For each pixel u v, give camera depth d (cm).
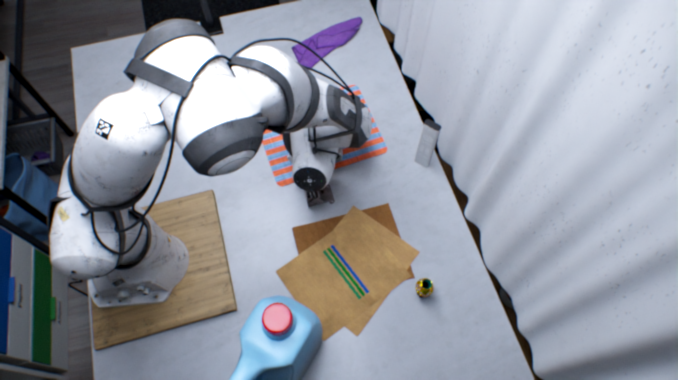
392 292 113.8
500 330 110.1
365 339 109.3
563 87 73.5
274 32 148.6
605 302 77.5
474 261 117.1
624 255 69.3
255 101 67.7
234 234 120.2
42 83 233.1
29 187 187.2
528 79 83.7
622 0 58.6
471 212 118.2
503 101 92.2
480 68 96.5
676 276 61.7
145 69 63.3
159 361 107.3
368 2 153.9
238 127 62.8
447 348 108.4
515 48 82.6
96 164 64.9
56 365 169.8
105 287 105.8
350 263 116.5
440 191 125.2
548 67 74.7
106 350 108.4
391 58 144.1
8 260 155.7
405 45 137.8
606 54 63.7
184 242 117.3
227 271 114.2
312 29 149.1
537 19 75.0
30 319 160.9
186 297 111.6
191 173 127.6
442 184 126.0
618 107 62.0
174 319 109.4
